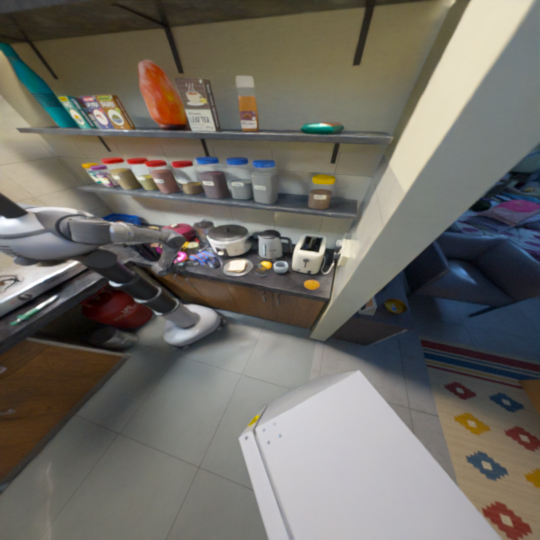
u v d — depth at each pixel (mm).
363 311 1009
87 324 1533
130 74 683
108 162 866
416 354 1400
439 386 1233
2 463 843
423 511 404
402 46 485
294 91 612
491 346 1450
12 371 788
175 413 1122
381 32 475
